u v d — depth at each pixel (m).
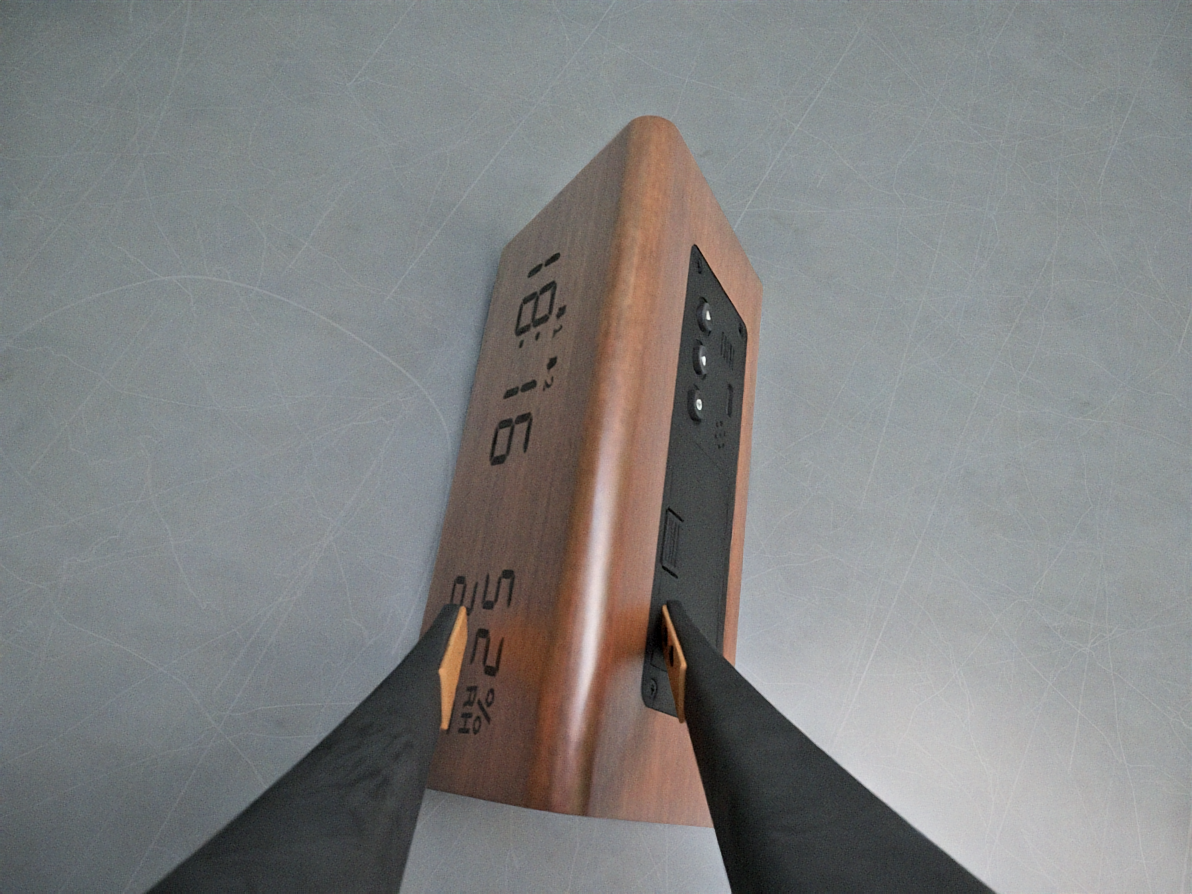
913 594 0.231
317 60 0.288
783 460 0.243
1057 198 0.284
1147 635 0.230
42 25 0.287
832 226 0.275
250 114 0.278
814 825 0.098
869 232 0.275
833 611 0.228
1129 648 0.229
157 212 0.262
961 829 0.210
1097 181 0.288
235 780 0.204
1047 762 0.217
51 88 0.277
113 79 0.280
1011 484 0.245
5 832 0.198
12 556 0.221
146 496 0.229
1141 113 0.300
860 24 0.308
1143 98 0.303
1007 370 0.259
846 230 0.274
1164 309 0.270
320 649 0.217
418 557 0.227
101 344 0.245
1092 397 0.257
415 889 0.198
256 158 0.272
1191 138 0.297
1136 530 0.242
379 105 0.282
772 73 0.297
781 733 0.120
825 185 0.281
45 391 0.238
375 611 0.221
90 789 0.202
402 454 0.237
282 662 0.215
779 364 0.255
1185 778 0.217
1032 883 0.206
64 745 0.205
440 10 0.299
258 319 0.250
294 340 0.249
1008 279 0.271
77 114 0.274
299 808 0.102
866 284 0.267
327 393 0.243
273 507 0.230
